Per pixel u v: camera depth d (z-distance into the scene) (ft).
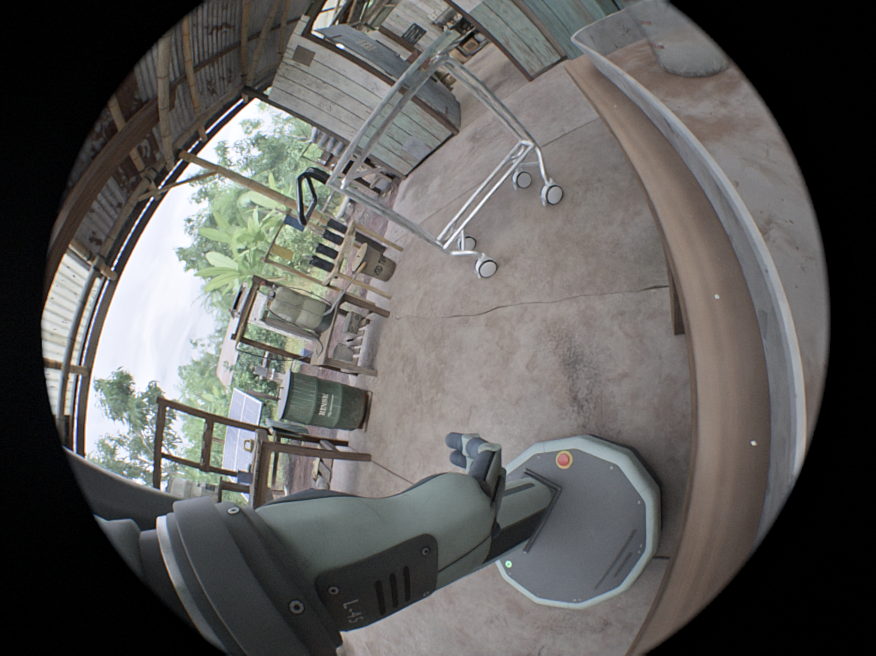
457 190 6.496
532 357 3.316
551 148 4.186
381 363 6.475
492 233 4.797
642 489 1.240
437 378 4.649
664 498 1.462
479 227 5.184
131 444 18.717
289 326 5.878
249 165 57.345
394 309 6.889
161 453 3.243
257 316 11.248
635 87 0.226
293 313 5.326
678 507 1.305
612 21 0.283
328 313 5.798
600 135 3.292
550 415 2.827
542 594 1.310
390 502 0.231
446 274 5.540
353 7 8.358
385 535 0.190
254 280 5.769
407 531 0.203
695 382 0.210
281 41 5.846
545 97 4.811
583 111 3.711
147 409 21.023
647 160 0.314
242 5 2.594
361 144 8.871
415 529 0.207
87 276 2.607
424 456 4.199
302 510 0.178
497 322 4.007
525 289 3.777
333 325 5.832
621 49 0.351
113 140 1.670
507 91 6.488
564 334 3.052
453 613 2.340
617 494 1.364
